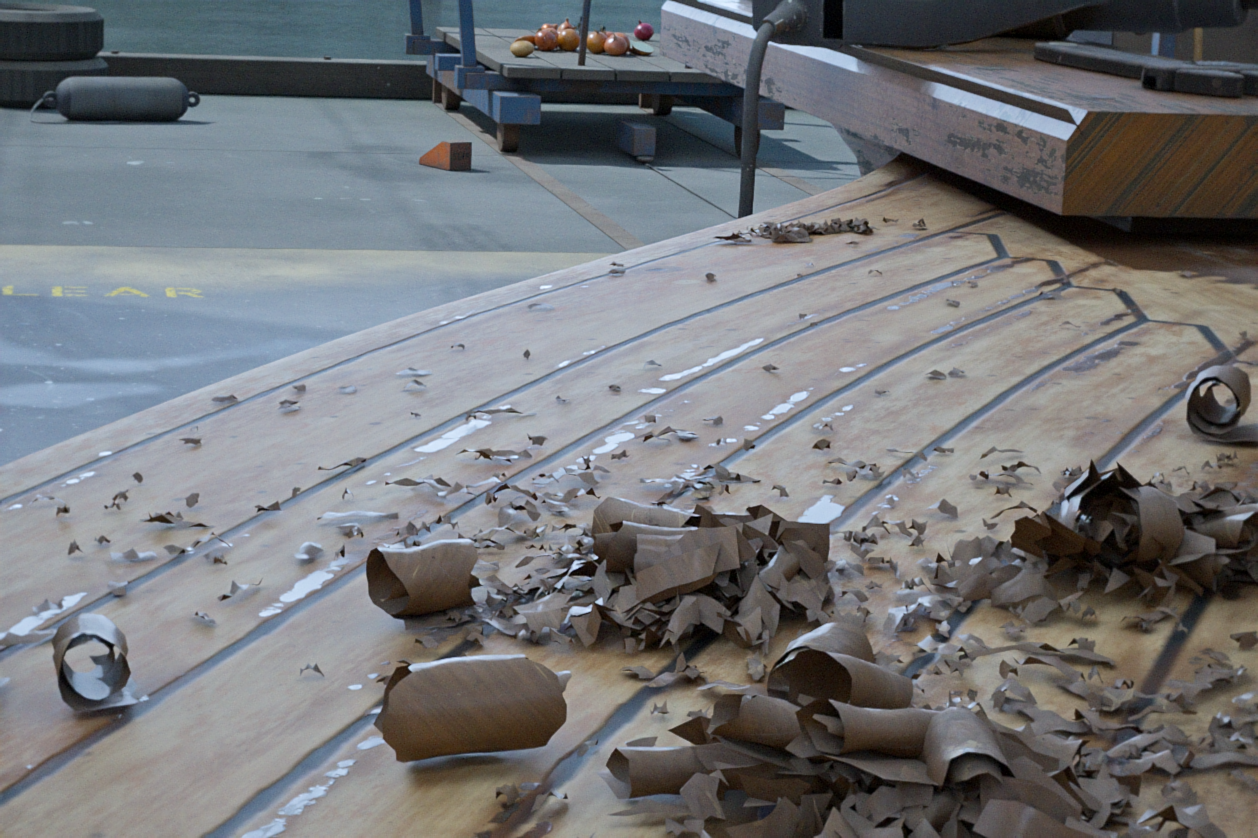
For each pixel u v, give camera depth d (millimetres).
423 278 7360
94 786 529
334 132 10726
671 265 1132
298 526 720
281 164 9657
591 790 519
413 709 523
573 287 1085
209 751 546
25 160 9453
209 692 584
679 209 8952
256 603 649
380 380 909
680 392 872
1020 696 562
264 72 12000
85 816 513
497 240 8100
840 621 613
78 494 768
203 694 582
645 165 10105
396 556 621
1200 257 1144
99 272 7225
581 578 655
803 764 499
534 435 817
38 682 595
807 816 483
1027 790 476
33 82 11034
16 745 554
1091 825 476
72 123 10605
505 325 1003
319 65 12040
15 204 8394
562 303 1046
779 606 613
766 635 603
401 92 12134
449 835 498
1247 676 584
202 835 501
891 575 661
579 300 1051
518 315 1023
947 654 599
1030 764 485
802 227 1204
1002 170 1231
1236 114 1167
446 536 704
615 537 630
